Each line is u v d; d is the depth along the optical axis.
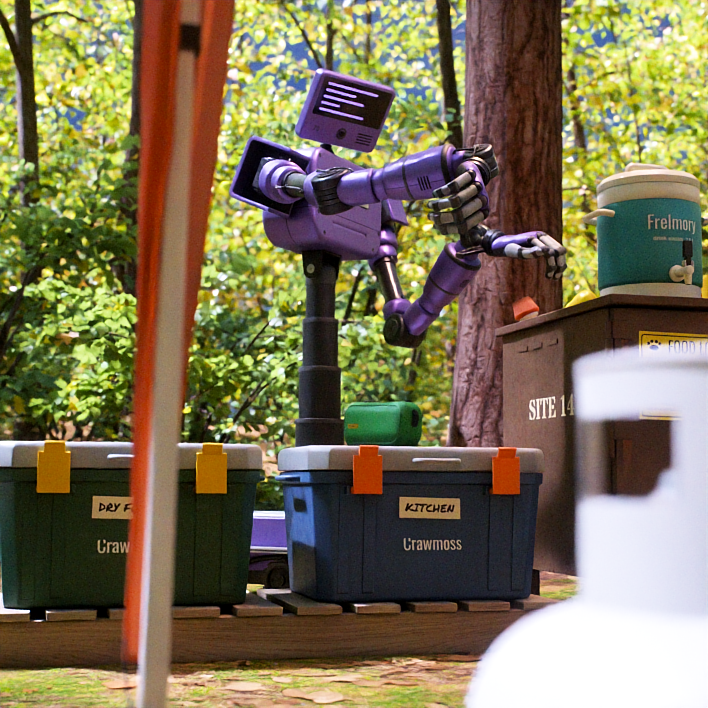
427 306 4.225
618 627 0.572
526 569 2.914
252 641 2.687
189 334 1.205
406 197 3.388
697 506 0.560
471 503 2.879
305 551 2.901
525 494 2.915
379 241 4.442
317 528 2.809
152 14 1.166
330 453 2.787
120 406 6.054
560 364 3.309
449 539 2.863
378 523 2.819
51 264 7.919
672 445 3.038
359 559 2.805
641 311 3.052
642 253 3.097
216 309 6.235
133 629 1.157
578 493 3.180
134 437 1.152
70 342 5.682
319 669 2.542
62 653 2.581
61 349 5.707
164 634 1.124
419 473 2.842
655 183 3.109
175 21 1.151
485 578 2.884
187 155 1.173
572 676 0.551
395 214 4.513
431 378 15.349
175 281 1.158
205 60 1.256
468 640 2.817
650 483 3.012
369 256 4.384
